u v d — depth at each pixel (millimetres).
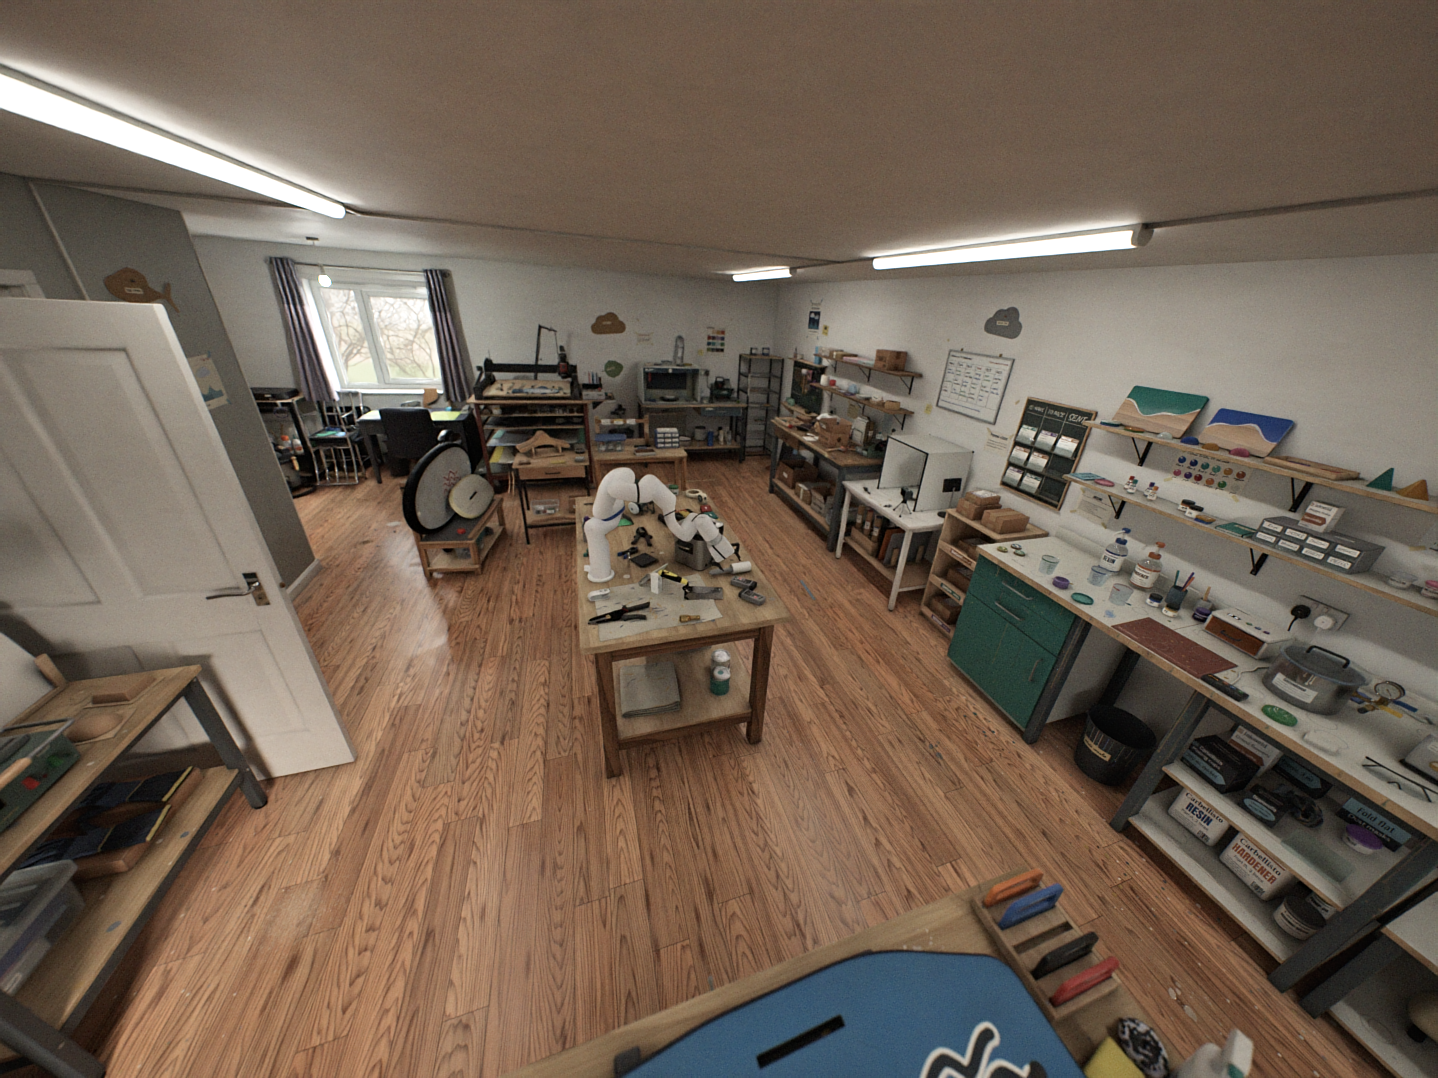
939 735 2604
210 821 1765
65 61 783
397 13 581
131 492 1557
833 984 915
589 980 1585
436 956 1618
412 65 716
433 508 3566
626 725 2240
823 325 5502
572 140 1015
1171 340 2317
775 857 1975
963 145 896
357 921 1693
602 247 3175
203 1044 1402
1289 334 1934
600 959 1637
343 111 931
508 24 589
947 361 3705
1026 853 2051
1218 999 1638
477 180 1449
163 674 1702
